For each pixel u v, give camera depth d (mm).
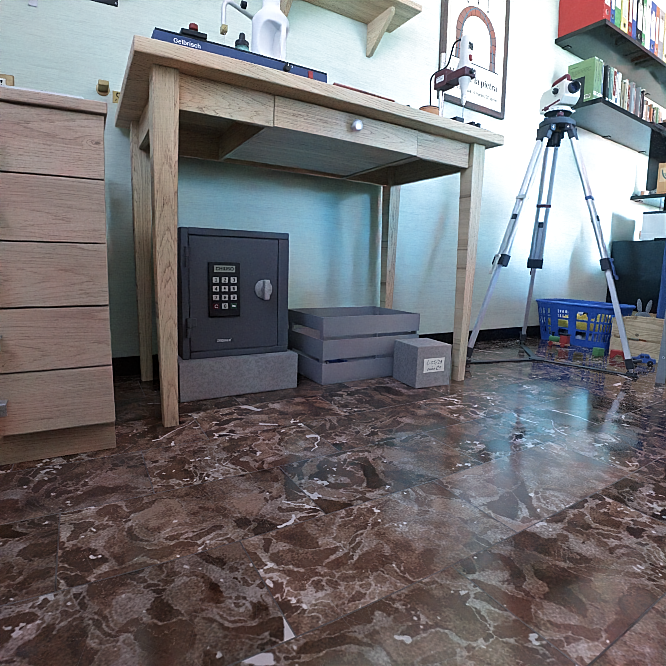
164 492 762
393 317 1612
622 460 940
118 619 477
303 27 1676
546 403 1352
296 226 1794
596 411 1281
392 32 1893
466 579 566
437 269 2245
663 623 482
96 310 829
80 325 818
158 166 960
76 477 796
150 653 435
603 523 697
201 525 670
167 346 1037
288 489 792
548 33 2450
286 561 595
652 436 1084
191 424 1091
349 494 781
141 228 1382
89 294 818
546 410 1283
